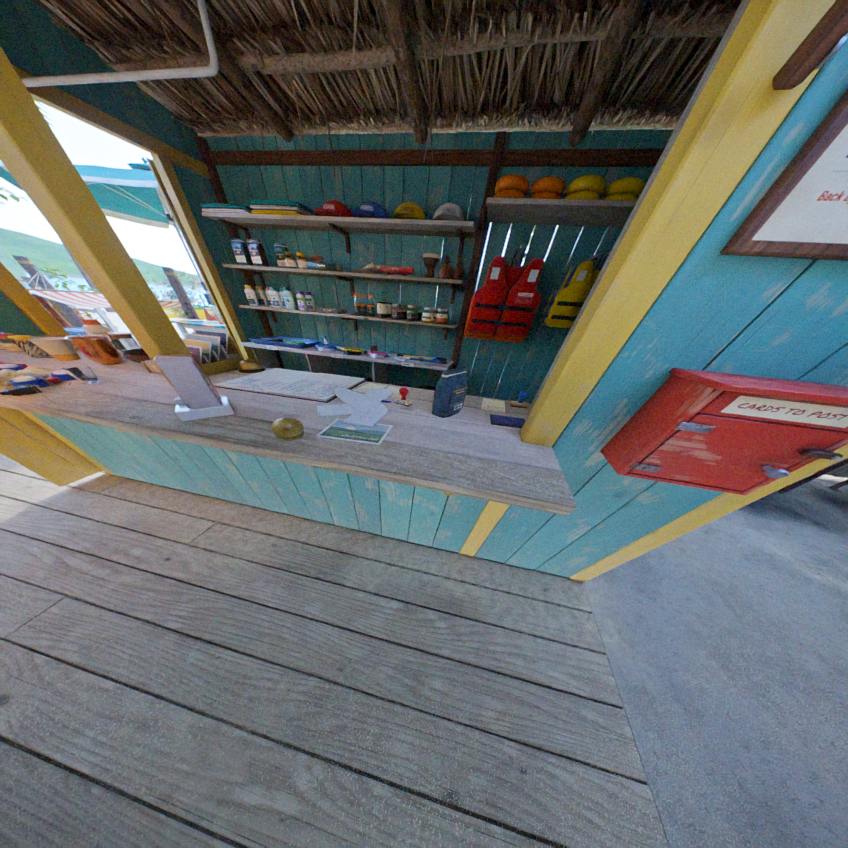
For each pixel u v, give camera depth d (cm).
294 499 107.6
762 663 83.0
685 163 26.0
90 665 70.1
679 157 26.7
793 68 20.5
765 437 35.3
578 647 83.2
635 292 34.2
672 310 34.7
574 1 72.0
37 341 78.7
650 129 102.2
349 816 52.6
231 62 95.2
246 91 103.6
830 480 196.0
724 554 122.5
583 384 44.7
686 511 61.5
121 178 191.1
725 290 32.2
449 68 95.9
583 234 127.9
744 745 66.1
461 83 98.8
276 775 56.4
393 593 93.9
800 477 48.3
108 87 102.3
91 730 60.0
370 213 123.8
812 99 22.2
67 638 74.9
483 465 47.1
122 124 107.0
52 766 55.3
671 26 75.3
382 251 151.9
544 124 108.8
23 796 51.8
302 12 86.3
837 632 93.7
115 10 89.9
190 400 52.1
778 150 24.3
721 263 30.5
